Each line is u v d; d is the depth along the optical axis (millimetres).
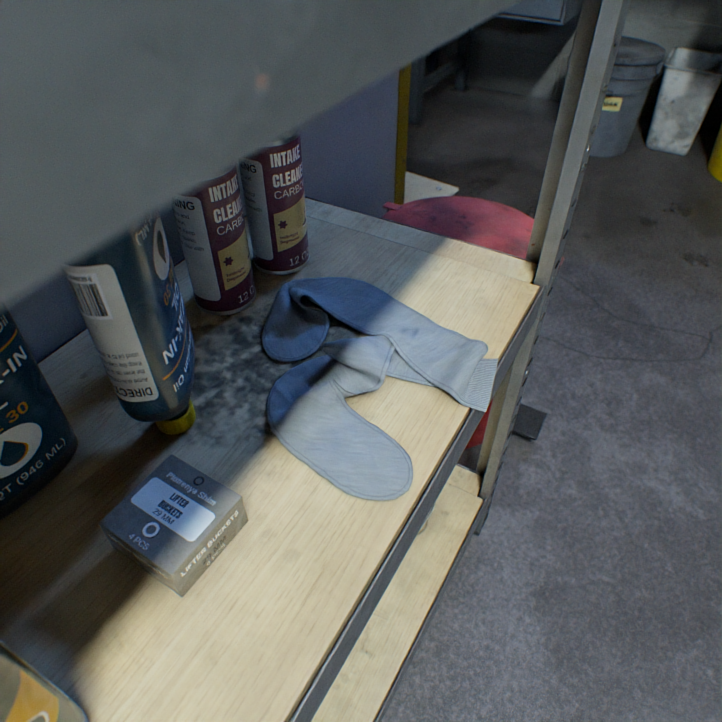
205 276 559
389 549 411
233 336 568
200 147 106
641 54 1921
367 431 475
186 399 423
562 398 1250
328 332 572
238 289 579
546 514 1039
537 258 663
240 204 537
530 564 968
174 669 342
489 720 795
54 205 84
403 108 1091
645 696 813
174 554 360
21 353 381
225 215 521
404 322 577
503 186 1987
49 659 345
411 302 607
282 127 125
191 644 353
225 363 540
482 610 911
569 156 530
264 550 400
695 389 1267
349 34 135
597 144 2137
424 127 2383
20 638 354
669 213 1853
